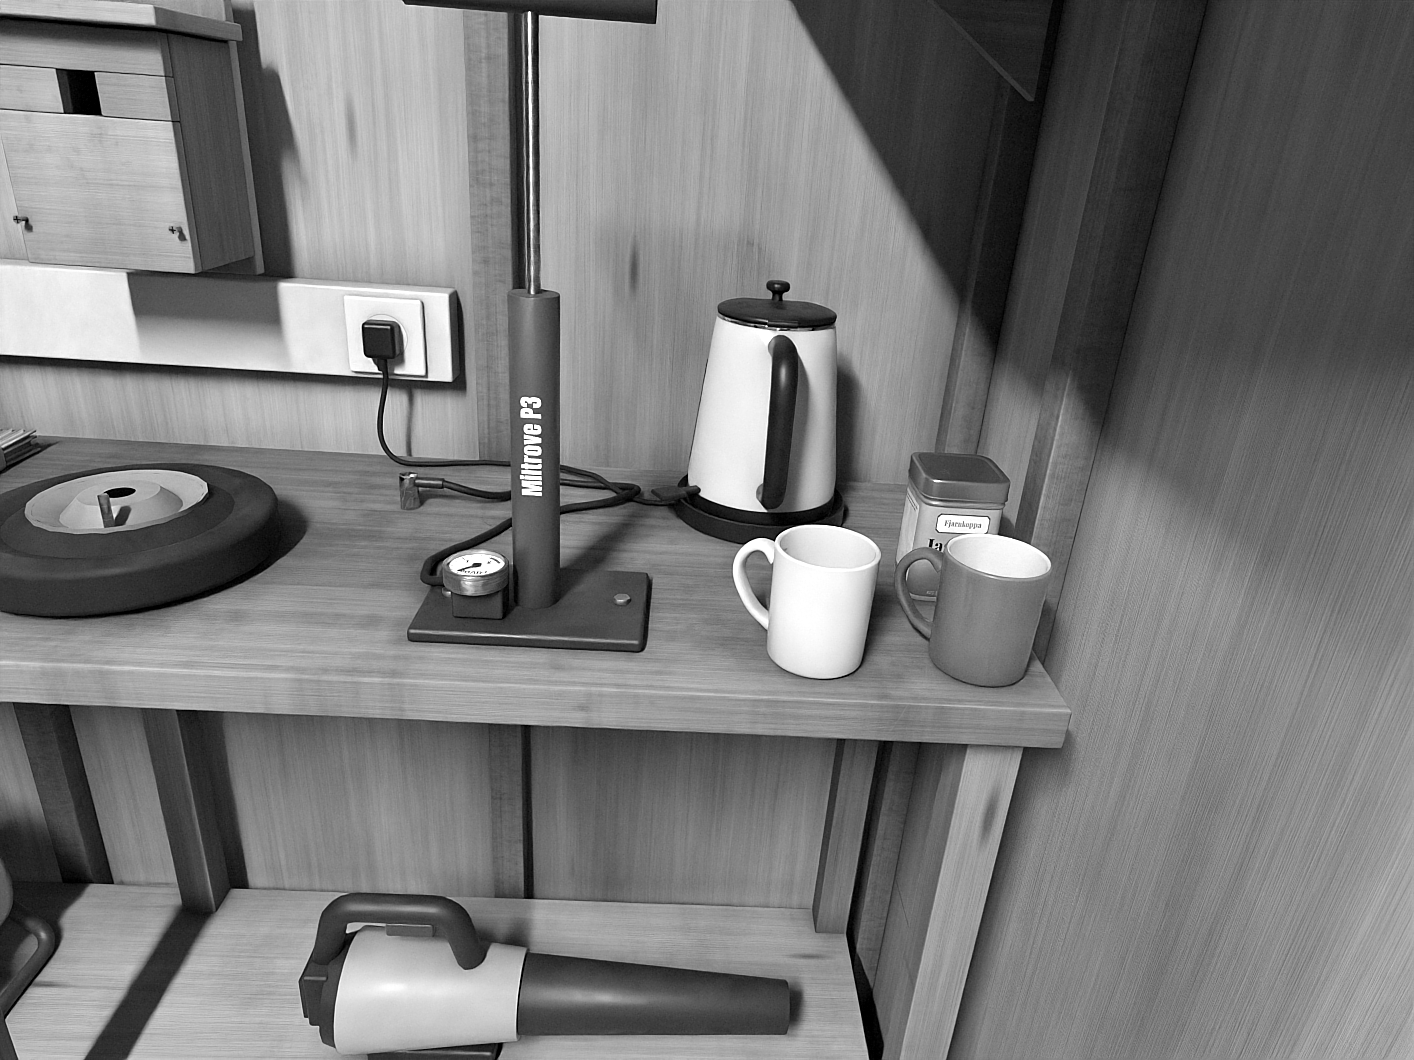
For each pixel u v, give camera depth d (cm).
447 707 66.0
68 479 82.4
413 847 135.5
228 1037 110.9
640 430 110.4
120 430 109.1
